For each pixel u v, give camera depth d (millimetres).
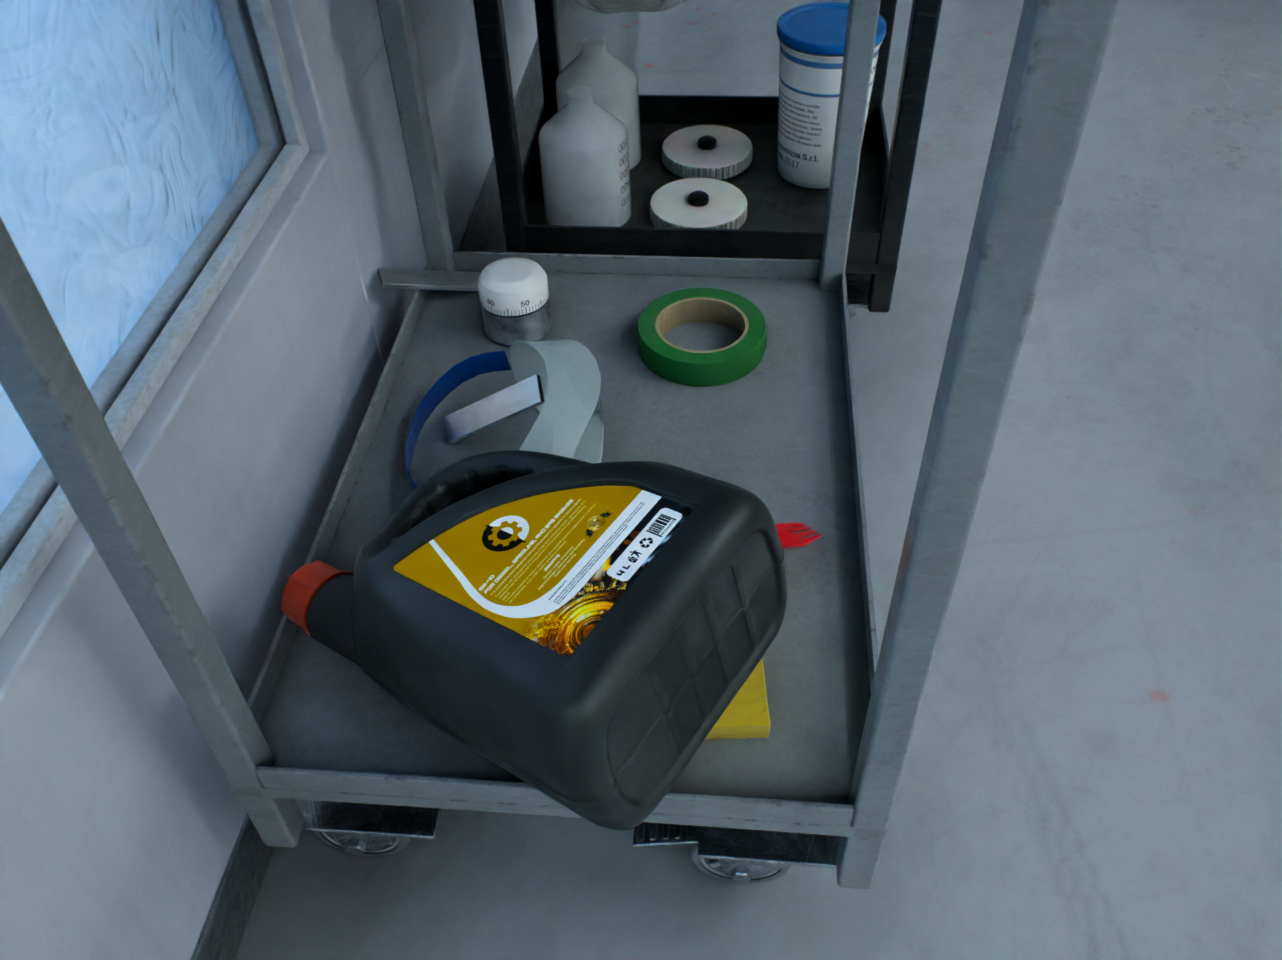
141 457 627
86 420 463
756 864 754
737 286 1028
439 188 992
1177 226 1406
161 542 529
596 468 634
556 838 824
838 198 951
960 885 789
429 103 1164
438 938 773
